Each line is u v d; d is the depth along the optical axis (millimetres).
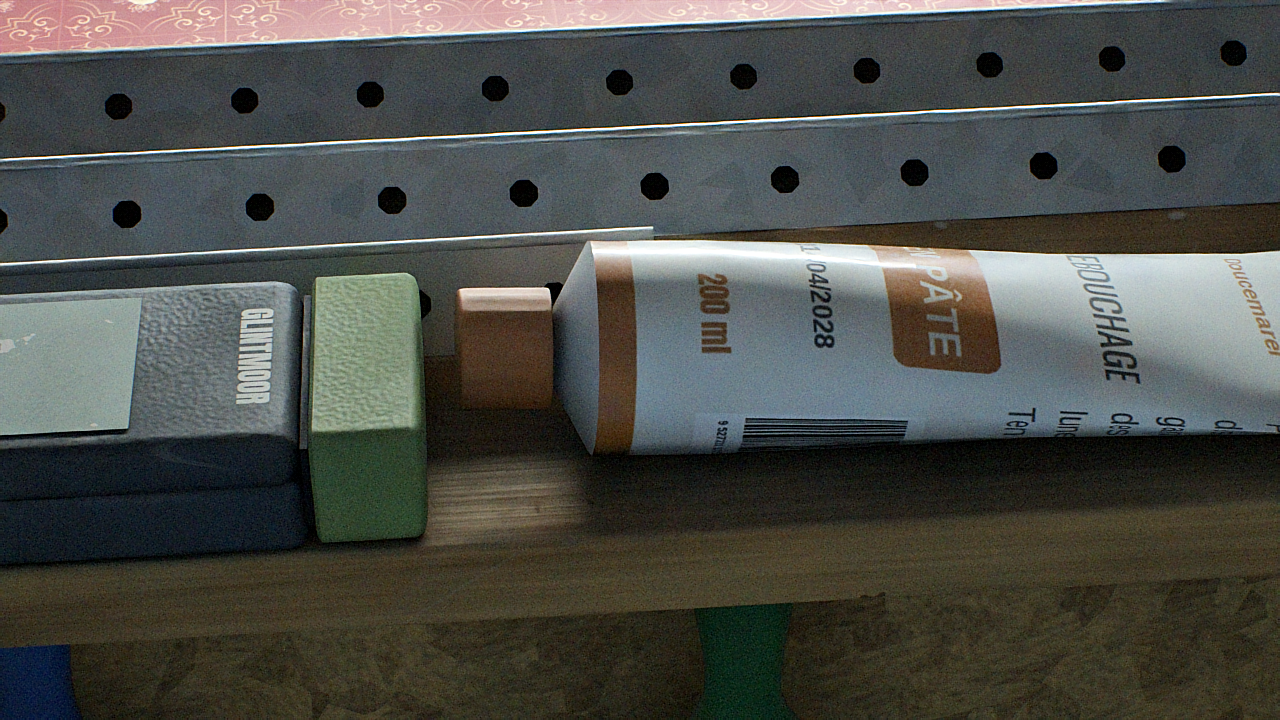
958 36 719
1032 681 863
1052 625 850
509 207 675
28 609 592
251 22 1675
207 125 708
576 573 597
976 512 598
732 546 596
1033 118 684
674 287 590
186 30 1668
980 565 604
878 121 682
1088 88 719
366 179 675
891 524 596
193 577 590
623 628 838
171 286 617
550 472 610
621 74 733
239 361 594
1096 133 684
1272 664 866
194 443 575
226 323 605
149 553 587
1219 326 613
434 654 839
